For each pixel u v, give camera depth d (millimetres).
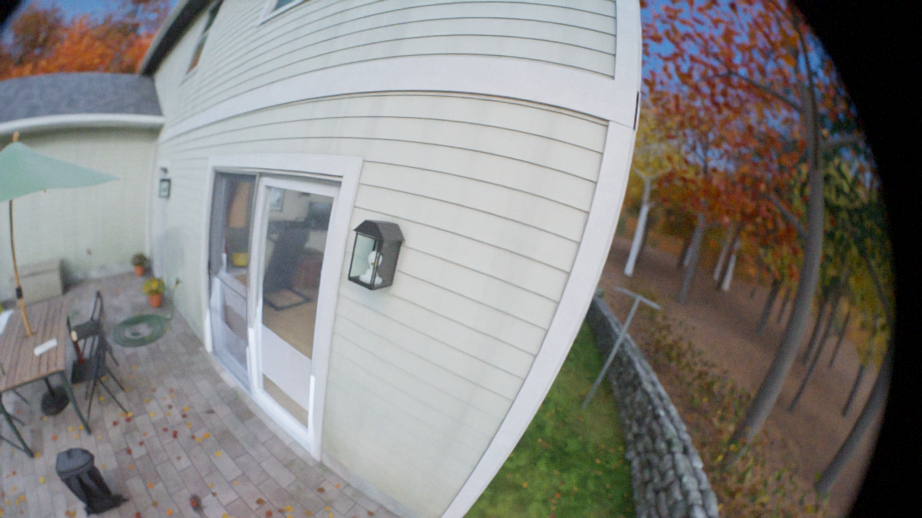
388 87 1056
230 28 1695
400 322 1301
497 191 965
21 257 1480
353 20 1060
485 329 1097
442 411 1277
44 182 510
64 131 1530
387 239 1073
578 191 816
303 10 1201
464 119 951
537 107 804
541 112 805
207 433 1801
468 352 1153
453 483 1339
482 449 1208
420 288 1212
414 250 1191
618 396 3641
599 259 818
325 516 1528
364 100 1150
